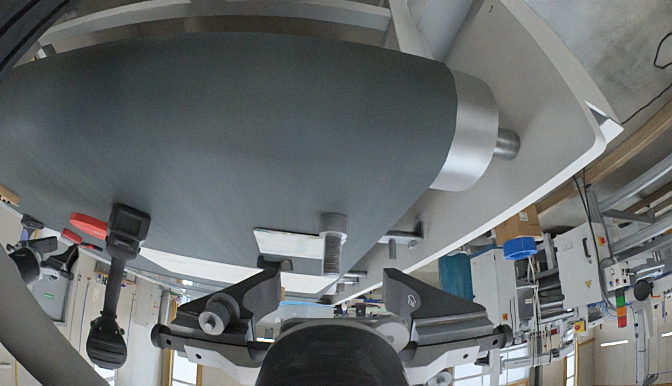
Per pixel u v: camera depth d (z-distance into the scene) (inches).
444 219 15.87
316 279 27.05
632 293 37.80
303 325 3.49
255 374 3.45
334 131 7.18
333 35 35.89
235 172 8.53
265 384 2.43
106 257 37.53
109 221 10.98
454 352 3.86
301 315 65.17
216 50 6.49
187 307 4.56
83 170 8.57
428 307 5.01
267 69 6.53
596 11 21.80
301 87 6.70
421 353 3.88
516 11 9.81
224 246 17.53
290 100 6.72
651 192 65.97
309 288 34.54
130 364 186.79
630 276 94.15
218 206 11.20
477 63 12.81
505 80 10.45
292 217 11.83
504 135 9.47
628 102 34.43
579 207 83.17
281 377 2.42
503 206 10.47
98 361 7.23
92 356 7.14
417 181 8.55
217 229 14.18
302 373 2.40
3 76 2.45
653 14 15.71
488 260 93.46
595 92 7.58
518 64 9.40
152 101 6.29
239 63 6.45
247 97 6.58
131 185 9.73
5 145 6.17
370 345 3.06
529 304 87.70
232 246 17.31
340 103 6.87
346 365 2.52
